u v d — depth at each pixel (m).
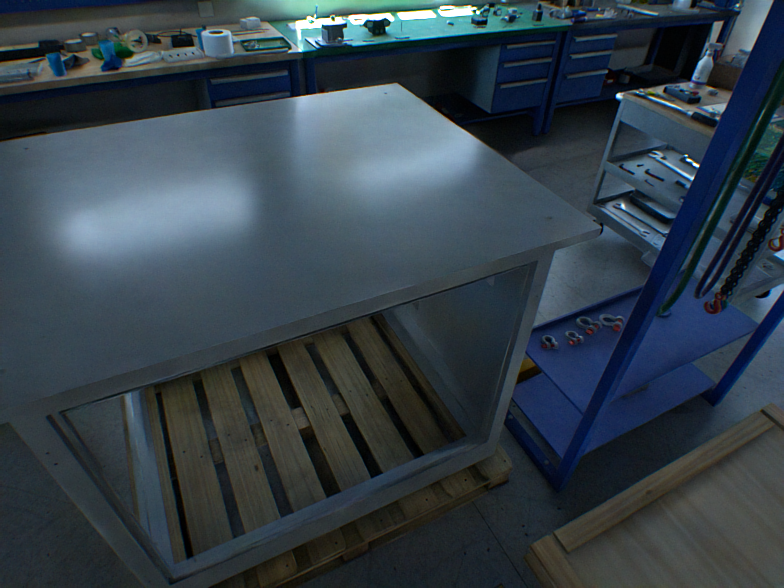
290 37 3.061
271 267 0.967
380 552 1.616
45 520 1.648
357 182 1.229
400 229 1.080
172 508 1.579
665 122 2.347
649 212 2.882
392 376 2.016
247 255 0.993
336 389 2.107
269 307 0.882
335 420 1.850
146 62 2.601
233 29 3.169
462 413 1.889
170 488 1.628
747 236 2.262
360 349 2.122
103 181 1.196
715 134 0.938
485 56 3.646
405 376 2.018
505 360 1.432
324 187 1.205
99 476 0.978
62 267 0.947
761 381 2.212
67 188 1.167
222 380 1.971
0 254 0.971
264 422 1.833
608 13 3.807
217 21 3.229
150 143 1.358
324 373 2.169
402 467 1.596
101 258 0.971
